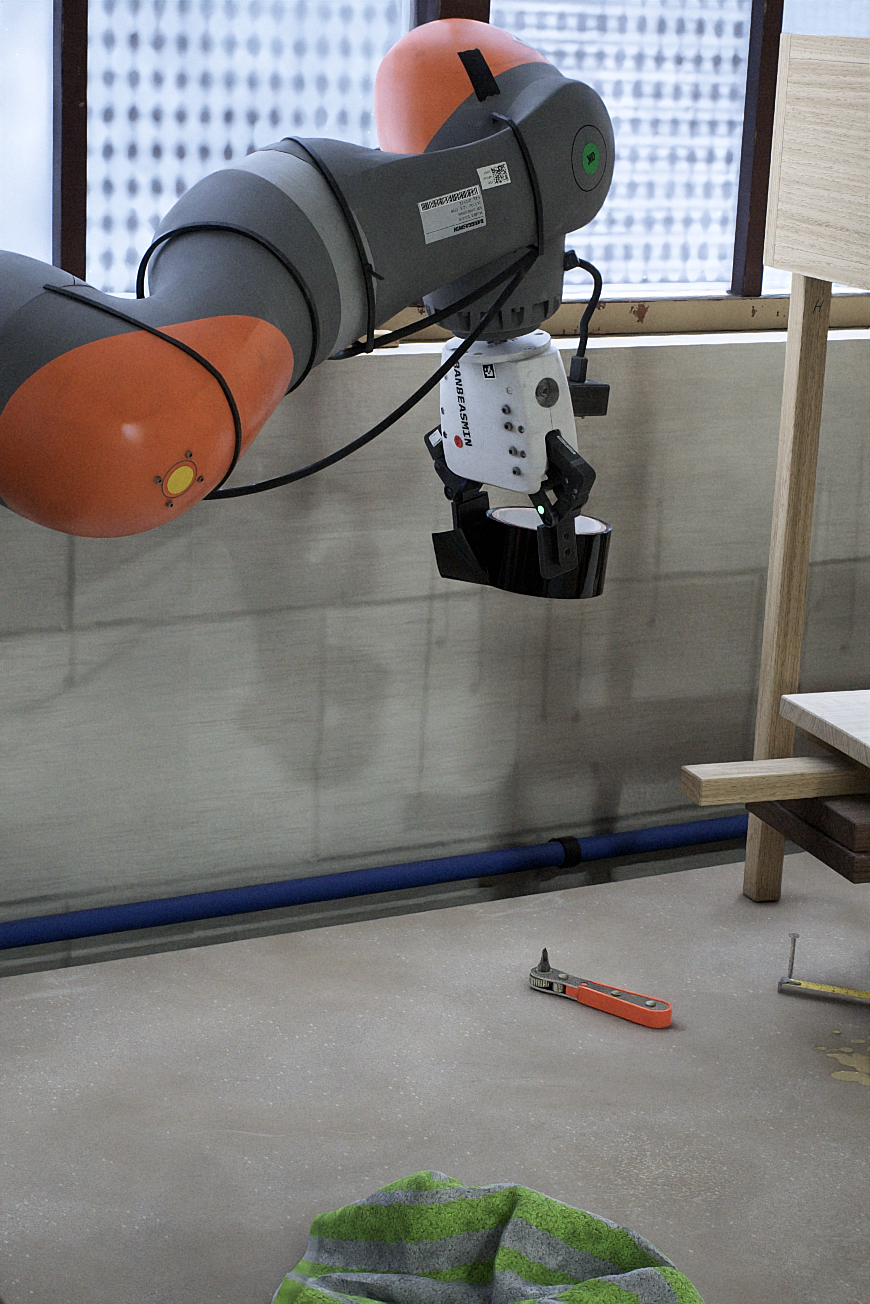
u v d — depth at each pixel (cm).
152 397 137.0
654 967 189.2
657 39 218.3
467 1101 164.6
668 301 222.4
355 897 213.4
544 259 166.7
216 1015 176.7
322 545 203.2
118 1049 170.3
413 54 163.1
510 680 215.7
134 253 199.3
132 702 198.3
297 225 148.9
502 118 158.0
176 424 137.5
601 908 201.1
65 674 194.8
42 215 194.8
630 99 218.5
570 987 182.0
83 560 193.2
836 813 175.2
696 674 225.6
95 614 194.8
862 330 231.5
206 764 203.0
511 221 157.8
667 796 227.4
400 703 210.7
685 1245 146.7
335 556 204.1
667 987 185.4
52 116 193.2
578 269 220.2
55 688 194.7
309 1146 157.2
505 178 156.5
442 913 198.5
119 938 203.0
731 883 208.3
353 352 158.8
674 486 219.1
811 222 182.7
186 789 202.7
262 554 200.7
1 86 190.7
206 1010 177.5
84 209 194.3
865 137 174.8
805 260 183.9
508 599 213.5
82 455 136.2
